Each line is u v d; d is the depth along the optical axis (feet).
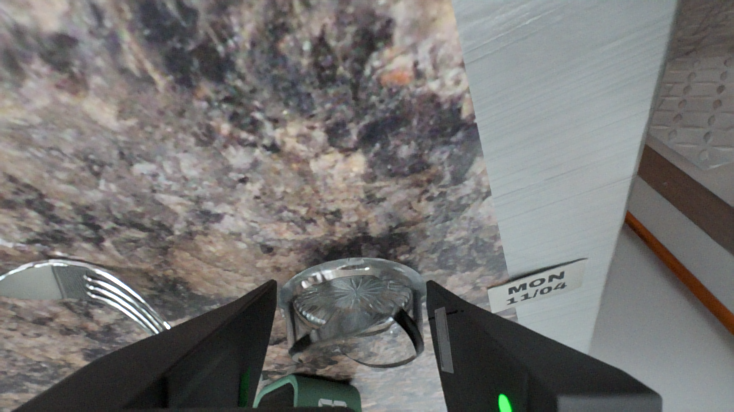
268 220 0.347
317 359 0.666
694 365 1.175
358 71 0.239
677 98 1.957
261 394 0.755
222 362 0.262
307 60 0.230
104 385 0.179
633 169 0.353
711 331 1.215
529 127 0.297
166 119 0.251
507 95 0.271
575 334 0.727
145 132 0.258
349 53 0.229
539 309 0.605
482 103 0.274
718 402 1.092
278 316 0.510
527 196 0.367
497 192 0.357
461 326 0.303
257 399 0.756
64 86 0.226
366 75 0.242
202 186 0.304
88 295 0.401
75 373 0.191
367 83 0.246
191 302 0.453
